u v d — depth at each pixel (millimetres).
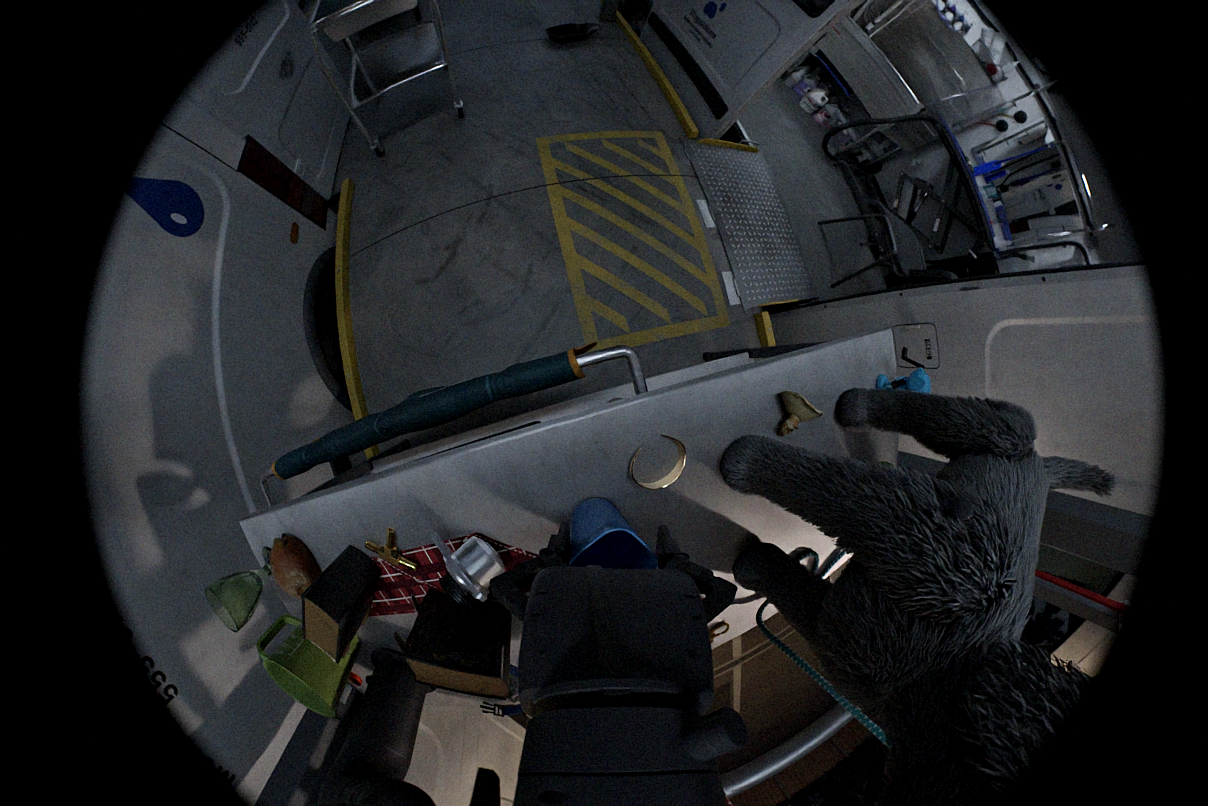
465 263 943
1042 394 224
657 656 102
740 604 397
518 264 994
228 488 226
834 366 389
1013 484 91
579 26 742
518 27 691
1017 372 305
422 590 279
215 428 213
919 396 263
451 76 509
